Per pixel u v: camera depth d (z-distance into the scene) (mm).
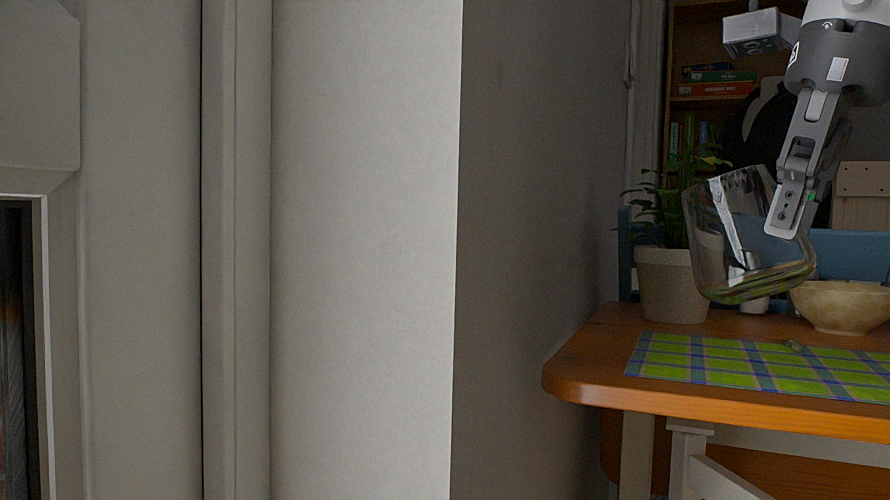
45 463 338
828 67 433
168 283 395
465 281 421
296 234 448
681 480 788
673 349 652
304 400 454
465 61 400
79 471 348
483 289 459
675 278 799
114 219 355
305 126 440
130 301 368
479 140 433
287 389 459
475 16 412
